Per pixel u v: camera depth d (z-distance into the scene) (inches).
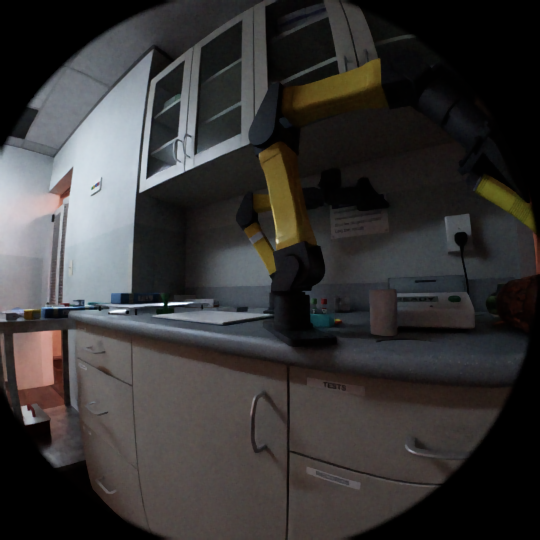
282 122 19.23
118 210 51.42
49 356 89.48
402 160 32.58
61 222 80.90
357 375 12.24
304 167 37.75
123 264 48.40
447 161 29.28
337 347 12.94
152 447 22.99
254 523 15.71
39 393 78.69
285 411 15.10
